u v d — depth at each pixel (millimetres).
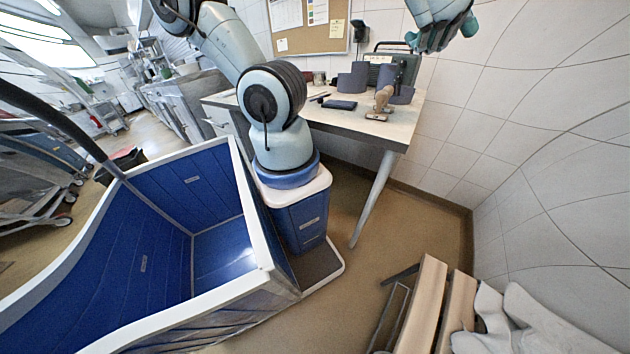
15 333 171
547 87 384
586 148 355
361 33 631
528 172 487
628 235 266
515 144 519
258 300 258
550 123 417
